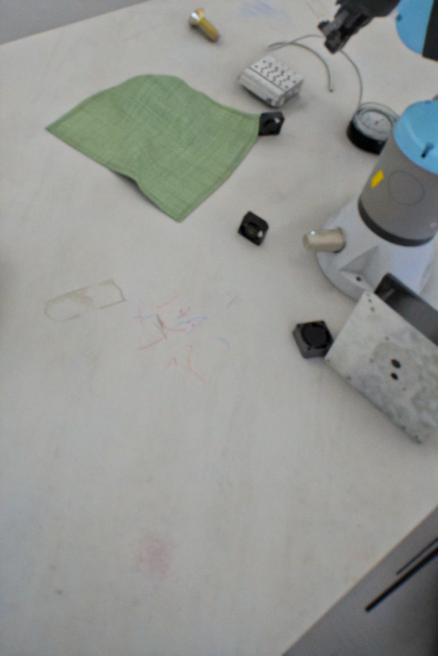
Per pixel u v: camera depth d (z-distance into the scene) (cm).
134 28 112.1
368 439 75.8
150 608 62.3
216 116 102.6
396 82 115.4
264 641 62.3
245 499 69.6
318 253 89.7
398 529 70.4
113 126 97.7
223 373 77.6
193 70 108.3
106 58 106.5
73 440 70.2
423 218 78.9
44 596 61.4
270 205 94.1
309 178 98.4
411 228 80.1
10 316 77.4
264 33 117.3
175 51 110.4
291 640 62.7
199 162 96.2
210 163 96.6
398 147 76.2
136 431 71.9
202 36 113.9
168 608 62.6
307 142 102.9
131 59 107.4
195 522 67.5
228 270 86.3
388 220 80.5
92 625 60.7
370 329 73.9
